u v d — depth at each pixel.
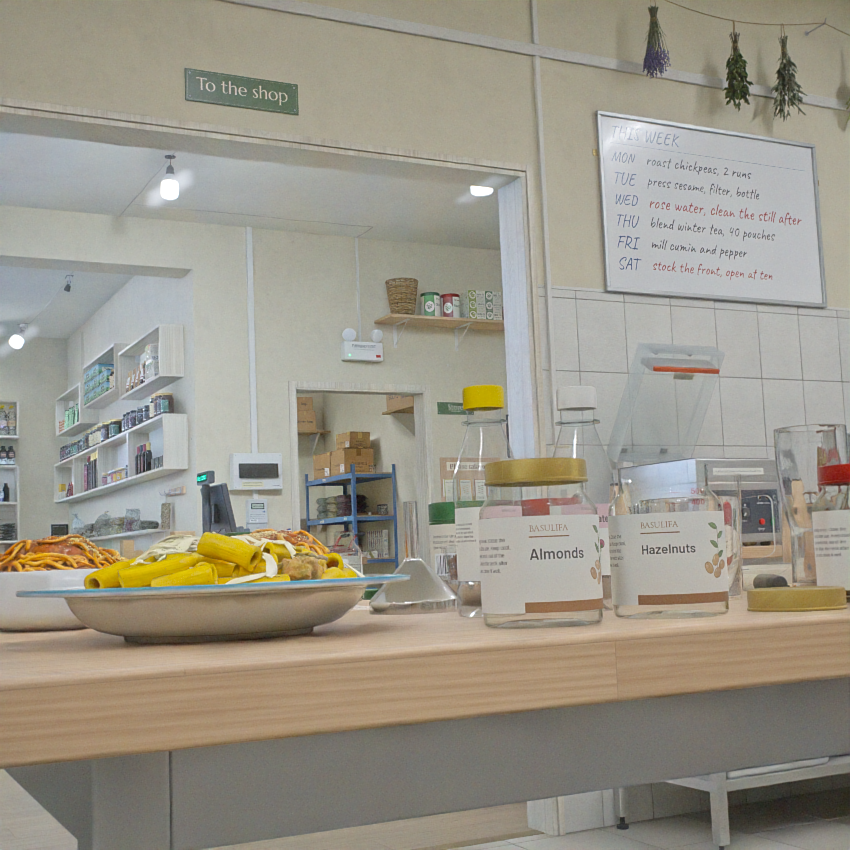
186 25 3.661
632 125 4.381
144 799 0.616
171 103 3.612
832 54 4.895
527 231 4.128
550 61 4.257
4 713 0.544
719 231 4.510
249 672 0.597
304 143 3.786
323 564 0.780
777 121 4.717
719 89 4.600
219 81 3.683
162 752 0.623
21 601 0.950
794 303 4.625
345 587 0.773
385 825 4.166
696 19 4.587
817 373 4.663
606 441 4.183
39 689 0.552
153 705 0.574
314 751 0.665
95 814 0.605
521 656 0.667
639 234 4.339
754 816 4.079
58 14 3.488
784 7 4.803
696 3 4.596
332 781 0.668
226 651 0.664
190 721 0.581
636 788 4.079
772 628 0.749
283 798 0.654
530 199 4.139
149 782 0.618
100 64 3.527
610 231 4.283
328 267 8.578
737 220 4.556
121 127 3.535
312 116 3.816
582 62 4.303
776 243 4.632
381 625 0.861
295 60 3.812
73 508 11.669
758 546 3.662
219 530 6.213
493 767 0.713
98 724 0.562
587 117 4.303
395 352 8.741
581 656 0.684
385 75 3.952
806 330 4.662
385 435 11.765
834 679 0.839
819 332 4.691
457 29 4.097
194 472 8.023
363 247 8.720
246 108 3.716
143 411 8.616
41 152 6.686
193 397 8.066
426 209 8.078
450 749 0.702
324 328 8.511
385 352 8.705
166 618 0.729
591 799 3.995
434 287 8.947
